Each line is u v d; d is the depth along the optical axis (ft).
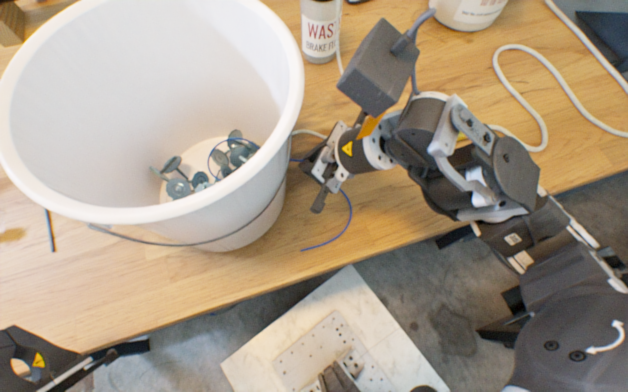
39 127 0.982
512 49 2.120
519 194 0.930
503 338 3.480
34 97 0.982
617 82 2.013
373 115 0.873
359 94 0.831
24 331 1.016
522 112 1.922
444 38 2.158
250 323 4.189
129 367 3.988
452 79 2.020
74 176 1.047
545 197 0.995
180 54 1.319
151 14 1.151
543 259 1.126
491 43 2.141
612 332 0.564
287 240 1.613
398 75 0.816
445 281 4.403
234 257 1.579
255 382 2.585
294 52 0.952
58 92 1.066
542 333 0.648
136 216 0.750
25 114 0.940
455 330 4.162
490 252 4.561
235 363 2.638
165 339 4.113
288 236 1.621
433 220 1.655
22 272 1.548
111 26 1.122
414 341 4.110
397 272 4.449
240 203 1.018
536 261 1.146
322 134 1.858
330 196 1.707
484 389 3.904
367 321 2.766
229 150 1.765
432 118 0.912
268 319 4.209
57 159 1.007
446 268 4.472
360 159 1.118
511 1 2.301
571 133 1.865
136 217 0.751
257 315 4.228
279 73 1.130
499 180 0.899
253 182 0.958
